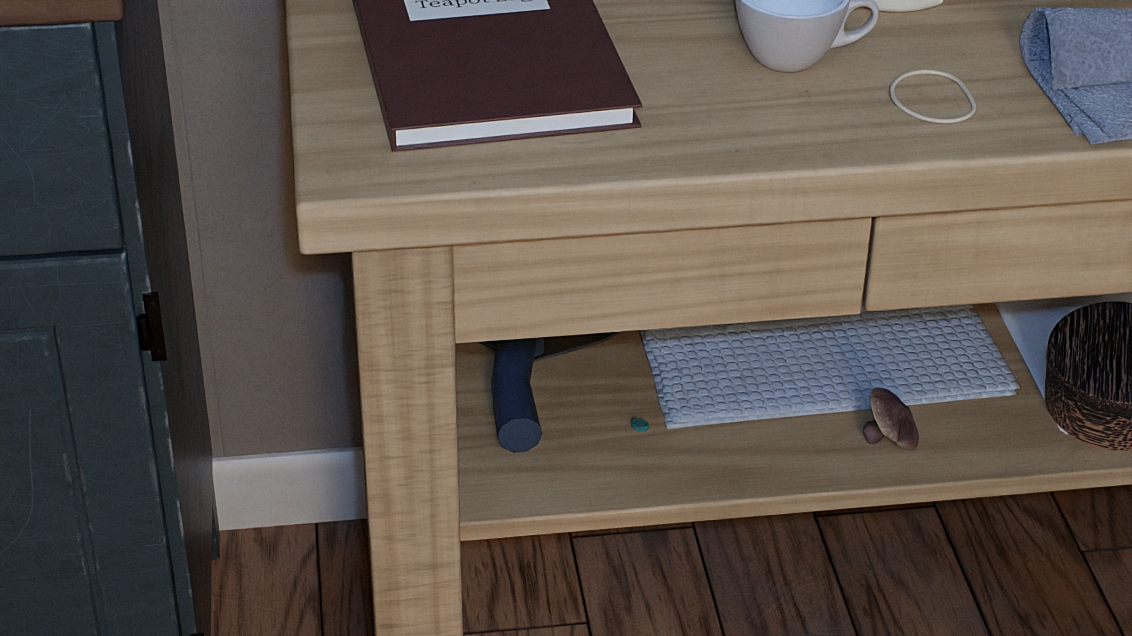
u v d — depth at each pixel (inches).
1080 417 63.60
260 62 68.20
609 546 79.09
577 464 63.08
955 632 75.46
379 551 51.93
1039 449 63.95
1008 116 47.49
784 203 45.78
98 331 55.28
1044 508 81.23
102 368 56.03
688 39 50.42
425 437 49.90
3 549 59.40
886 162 45.74
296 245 72.76
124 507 59.09
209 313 73.99
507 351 64.99
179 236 67.96
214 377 75.78
